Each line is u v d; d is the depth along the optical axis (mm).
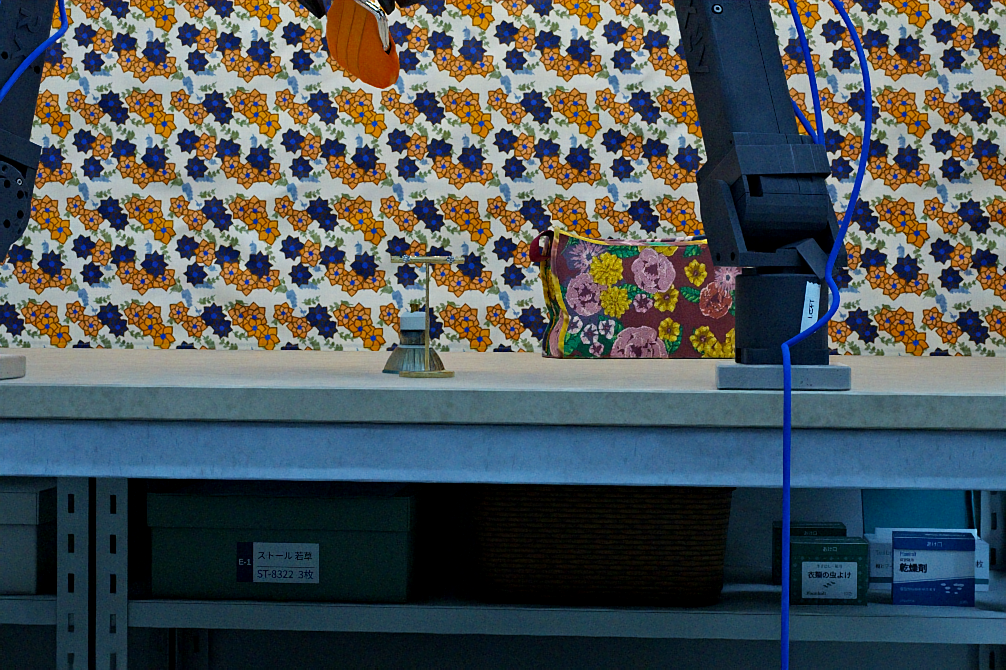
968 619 2460
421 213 2333
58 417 1324
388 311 2338
